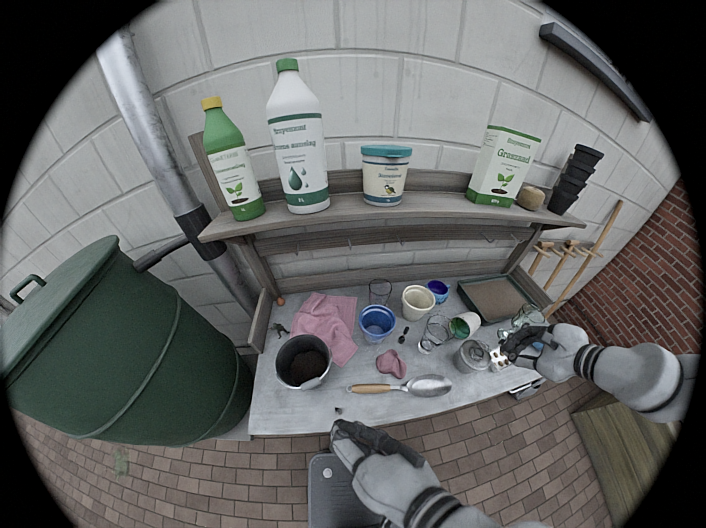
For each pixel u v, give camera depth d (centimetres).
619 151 31.0
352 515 60.9
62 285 17.5
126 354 27.7
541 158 41.0
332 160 42.9
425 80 28.5
